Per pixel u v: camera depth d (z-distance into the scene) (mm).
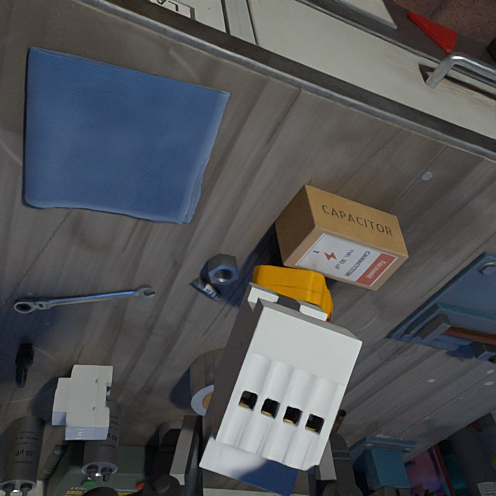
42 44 393
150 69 414
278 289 512
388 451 1001
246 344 195
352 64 539
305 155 490
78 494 907
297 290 507
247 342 194
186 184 491
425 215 564
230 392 192
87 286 597
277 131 467
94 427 667
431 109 553
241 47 427
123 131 446
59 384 690
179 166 476
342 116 462
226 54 415
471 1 1355
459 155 508
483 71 584
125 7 386
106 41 395
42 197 479
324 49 533
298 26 541
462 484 2971
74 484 874
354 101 458
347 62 537
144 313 644
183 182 489
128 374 745
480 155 513
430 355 784
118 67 406
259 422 188
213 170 492
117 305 628
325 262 516
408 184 529
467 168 521
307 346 188
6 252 546
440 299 666
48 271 573
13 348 671
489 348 713
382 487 951
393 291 659
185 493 187
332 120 464
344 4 636
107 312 636
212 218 538
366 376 814
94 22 384
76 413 671
